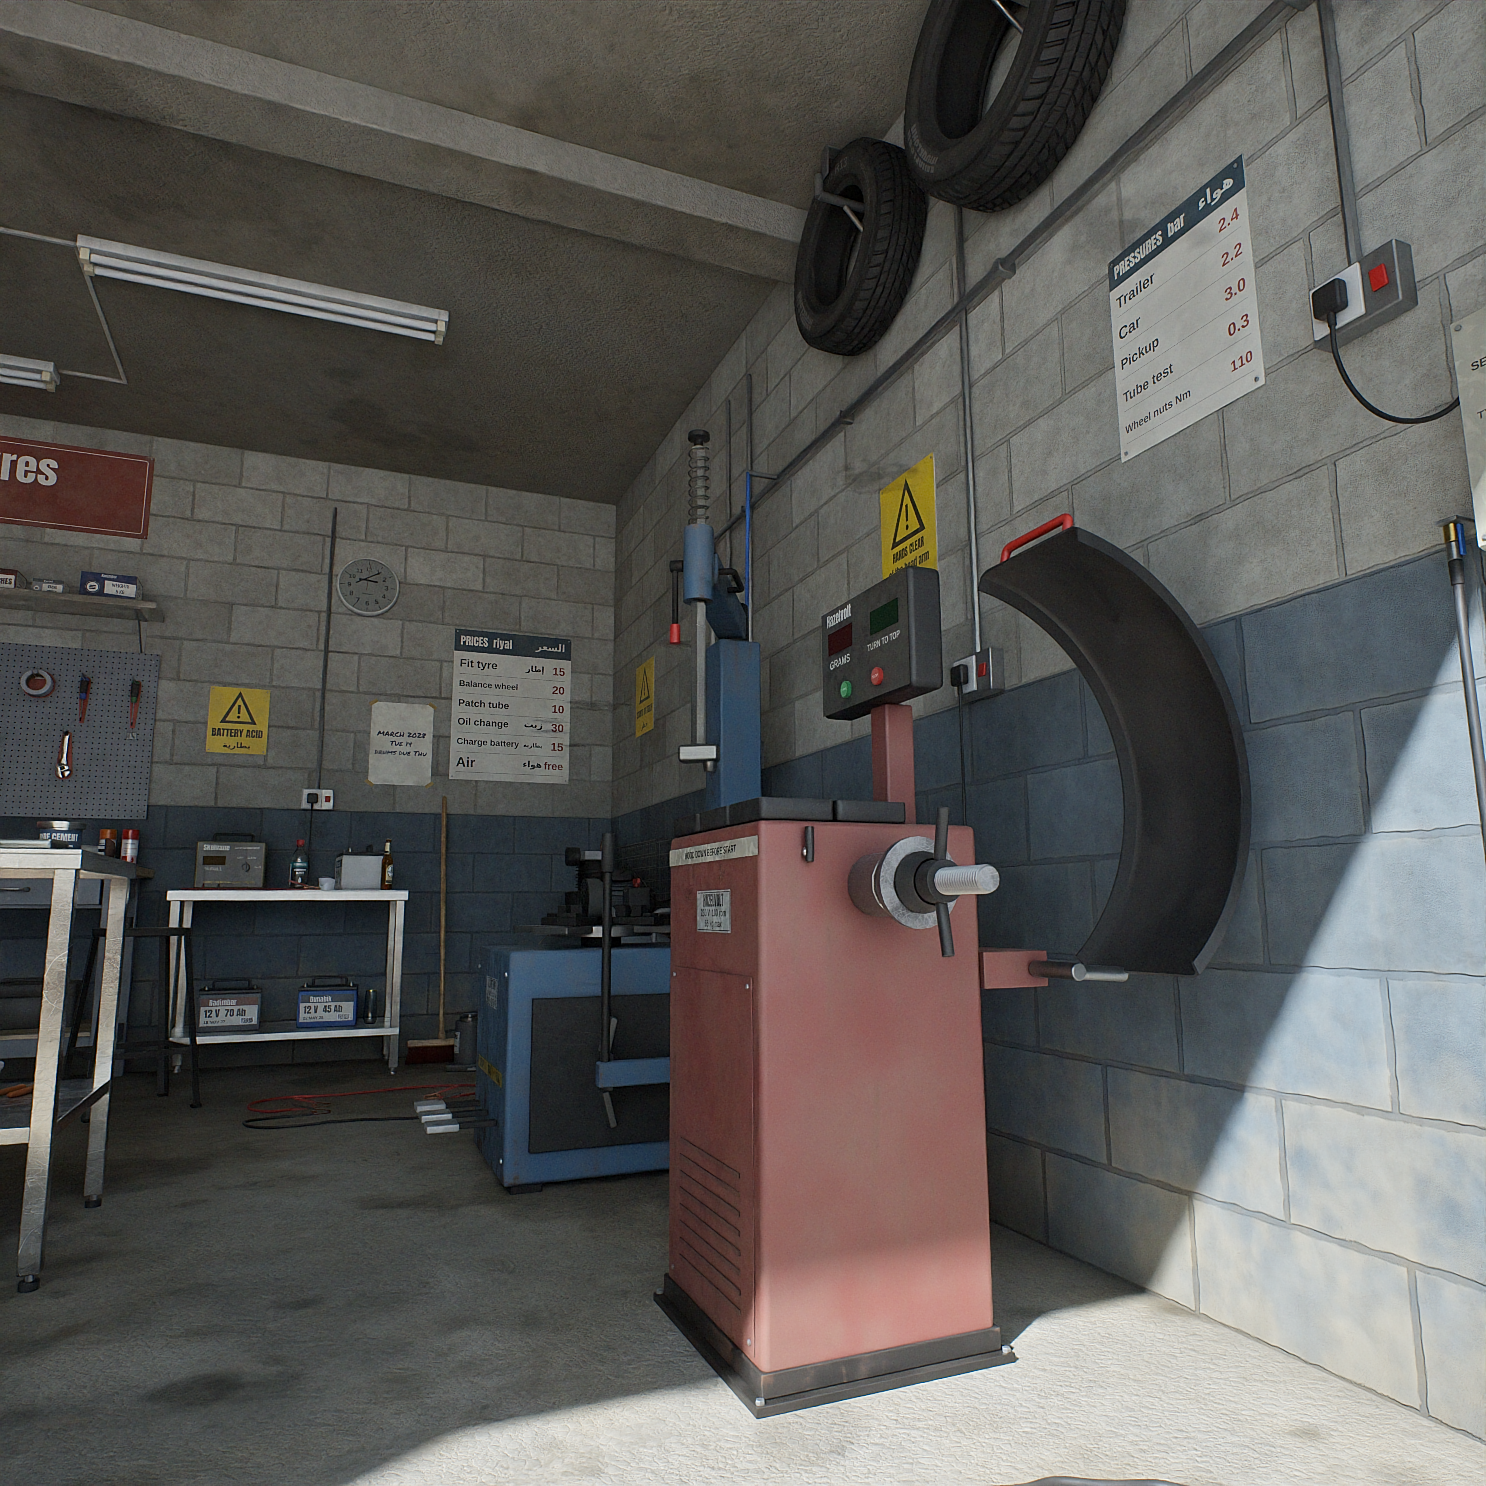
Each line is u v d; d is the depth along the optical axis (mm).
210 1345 1649
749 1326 1481
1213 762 1675
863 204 3005
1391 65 1535
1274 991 1641
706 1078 1697
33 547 4635
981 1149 1624
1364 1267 1473
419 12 2600
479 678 5346
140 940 4575
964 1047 1640
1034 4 2039
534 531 5588
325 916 4891
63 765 4516
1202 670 1649
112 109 2737
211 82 2658
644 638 5113
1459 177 1430
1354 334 1552
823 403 3331
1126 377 2025
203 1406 1443
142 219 3368
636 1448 1327
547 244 3523
